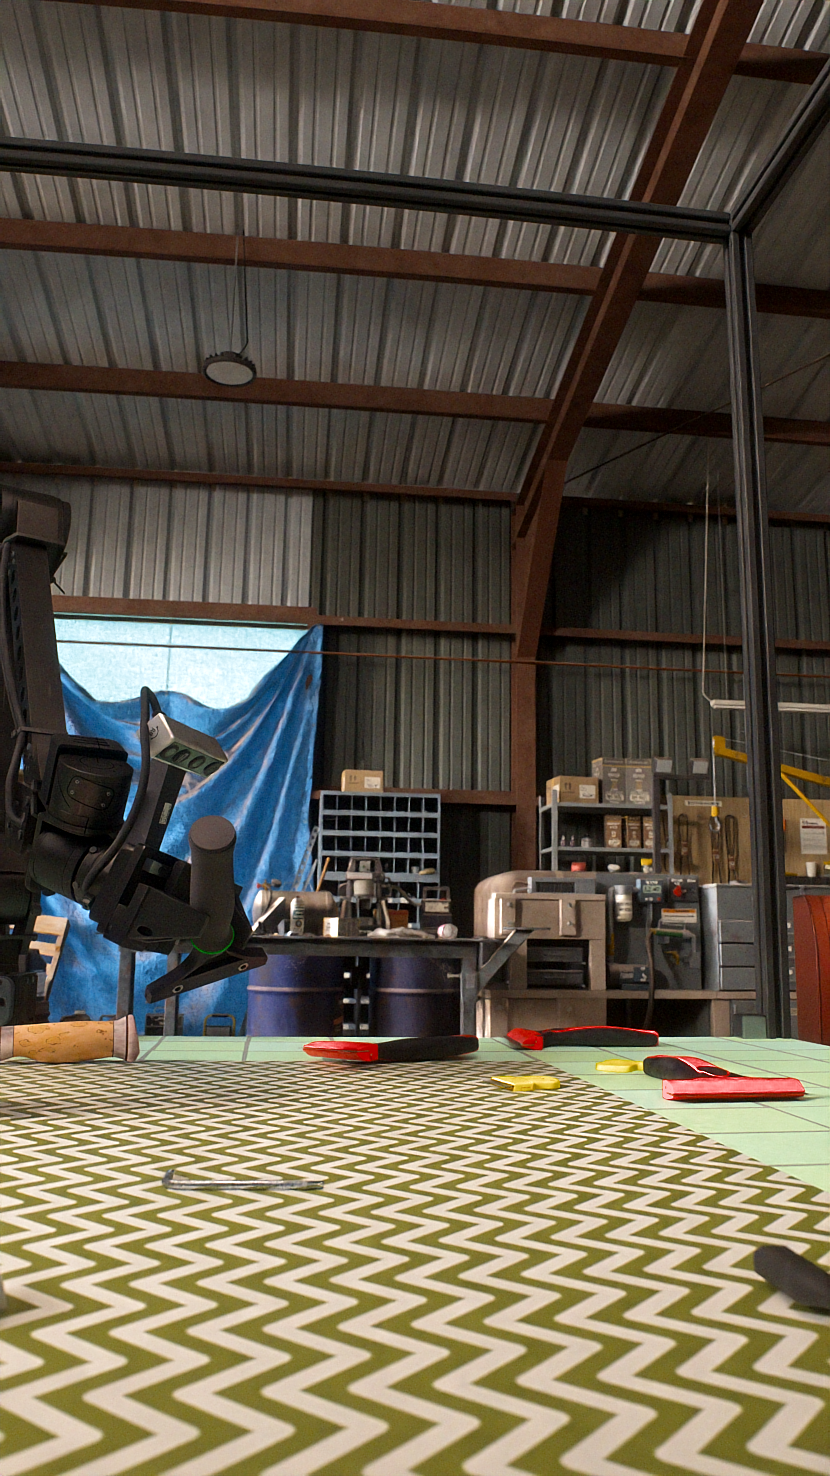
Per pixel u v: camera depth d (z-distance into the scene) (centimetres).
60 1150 53.3
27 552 107.9
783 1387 25.9
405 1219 41.6
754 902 126.2
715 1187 47.5
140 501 831.1
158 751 78.1
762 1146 57.6
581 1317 30.9
